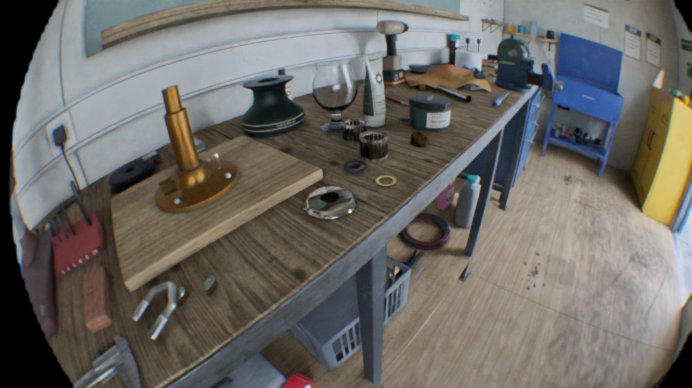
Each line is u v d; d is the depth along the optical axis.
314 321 0.952
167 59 0.528
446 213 1.511
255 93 0.574
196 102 0.639
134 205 0.335
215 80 0.623
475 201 1.296
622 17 1.518
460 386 0.831
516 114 1.518
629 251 1.261
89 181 0.438
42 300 0.116
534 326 1.008
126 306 0.200
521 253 1.421
